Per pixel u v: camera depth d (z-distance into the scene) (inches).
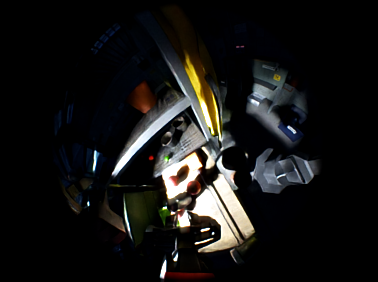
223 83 60.43
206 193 10.62
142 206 15.51
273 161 5.71
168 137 24.87
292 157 3.01
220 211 7.62
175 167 15.82
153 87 69.79
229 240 4.26
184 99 7.67
